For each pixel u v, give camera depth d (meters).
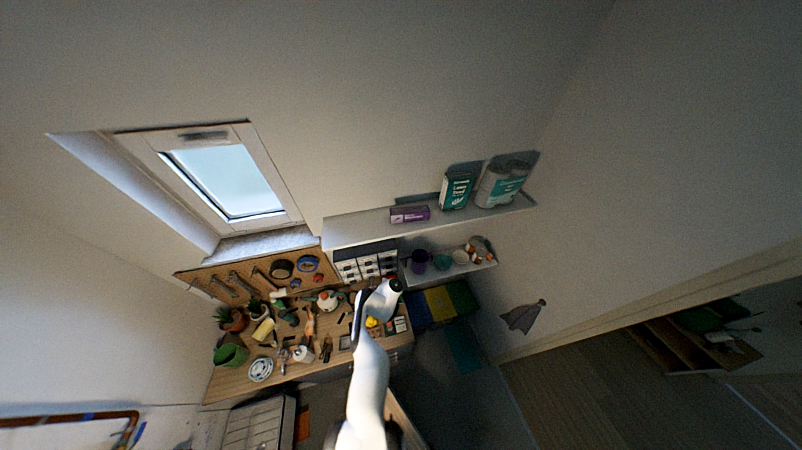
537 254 1.041
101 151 0.592
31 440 0.528
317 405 1.619
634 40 0.564
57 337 0.612
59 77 0.430
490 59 0.615
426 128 0.728
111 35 0.407
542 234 0.988
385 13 0.484
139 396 0.776
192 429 0.934
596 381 1.710
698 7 0.458
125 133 0.598
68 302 0.647
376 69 0.561
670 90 0.519
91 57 0.421
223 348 1.064
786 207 0.405
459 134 0.781
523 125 0.826
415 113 0.678
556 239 0.919
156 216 0.713
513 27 0.570
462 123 0.749
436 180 0.928
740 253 0.466
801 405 1.591
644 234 0.622
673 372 1.685
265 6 0.430
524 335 1.264
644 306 0.653
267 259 1.004
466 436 1.489
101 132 0.595
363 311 0.693
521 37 0.593
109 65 0.435
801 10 0.359
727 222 0.475
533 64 0.658
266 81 0.520
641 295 0.658
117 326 0.753
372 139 0.707
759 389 1.662
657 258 0.604
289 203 0.926
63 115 0.473
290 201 0.919
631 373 1.747
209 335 1.131
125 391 0.740
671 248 0.572
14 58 0.398
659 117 0.546
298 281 1.158
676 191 0.542
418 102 0.654
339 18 0.471
